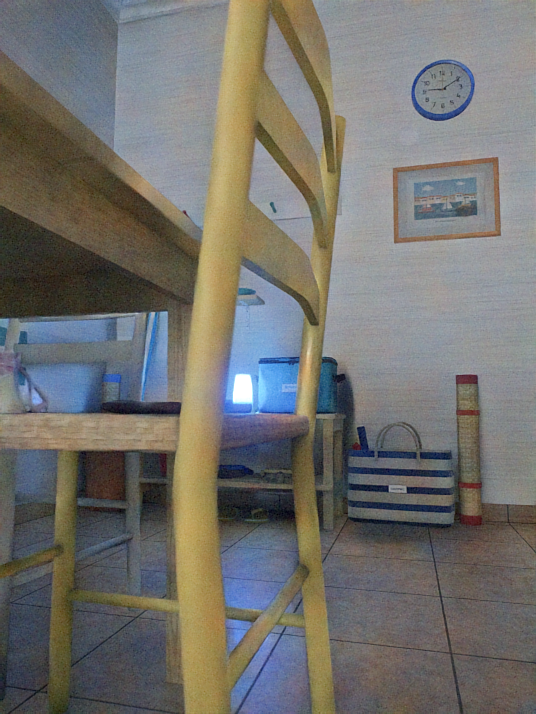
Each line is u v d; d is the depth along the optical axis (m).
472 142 2.464
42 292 1.073
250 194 2.718
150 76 2.932
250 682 0.909
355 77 2.635
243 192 0.401
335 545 1.857
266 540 1.922
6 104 0.476
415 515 2.160
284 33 0.488
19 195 0.523
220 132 0.401
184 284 0.909
